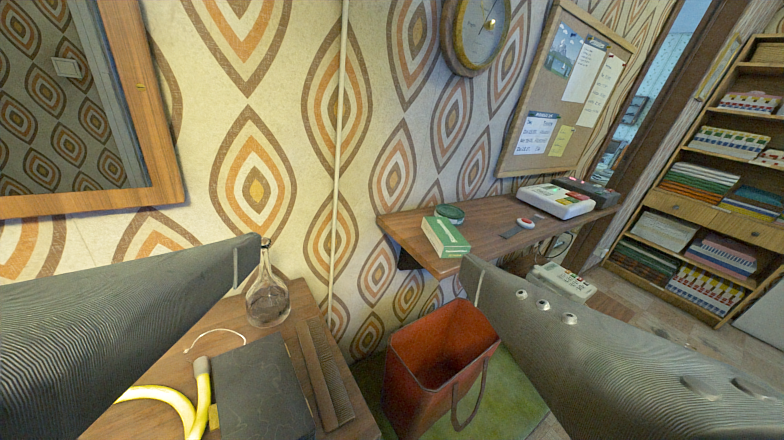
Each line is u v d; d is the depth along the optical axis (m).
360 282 0.658
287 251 0.496
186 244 0.392
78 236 0.320
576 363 0.053
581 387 0.051
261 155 0.392
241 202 0.407
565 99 0.764
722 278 1.959
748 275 1.795
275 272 0.503
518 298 0.074
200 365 0.343
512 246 0.549
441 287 0.915
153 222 0.356
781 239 1.626
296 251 0.507
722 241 1.943
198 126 0.334
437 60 0.482
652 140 1.632
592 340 0.054
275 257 0.487
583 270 2.207
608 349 0.051
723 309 1.905
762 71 1.711
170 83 0.302
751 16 1.457
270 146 0.393
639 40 0.873
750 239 1.721
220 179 0.376
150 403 0.315
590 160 1.132
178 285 0.060
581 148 0.990
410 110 0.501
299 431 0.286
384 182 0.549
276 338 0.377
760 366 1.676
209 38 0.302
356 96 0.430
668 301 2.136
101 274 0.053
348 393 0.359
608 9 0.698
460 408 0.740
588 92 0.821
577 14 0.613
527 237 0.596
